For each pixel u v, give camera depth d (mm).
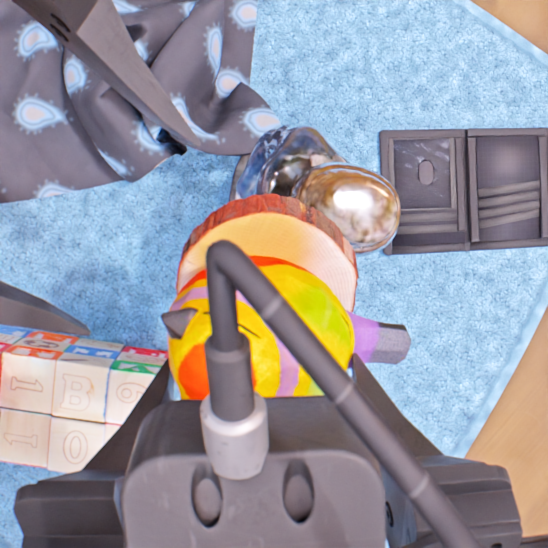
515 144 608
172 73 475
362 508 147
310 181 344
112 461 231
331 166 348
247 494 141
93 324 517
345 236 335
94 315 518
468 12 608
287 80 566
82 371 432
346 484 145
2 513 489
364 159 580
